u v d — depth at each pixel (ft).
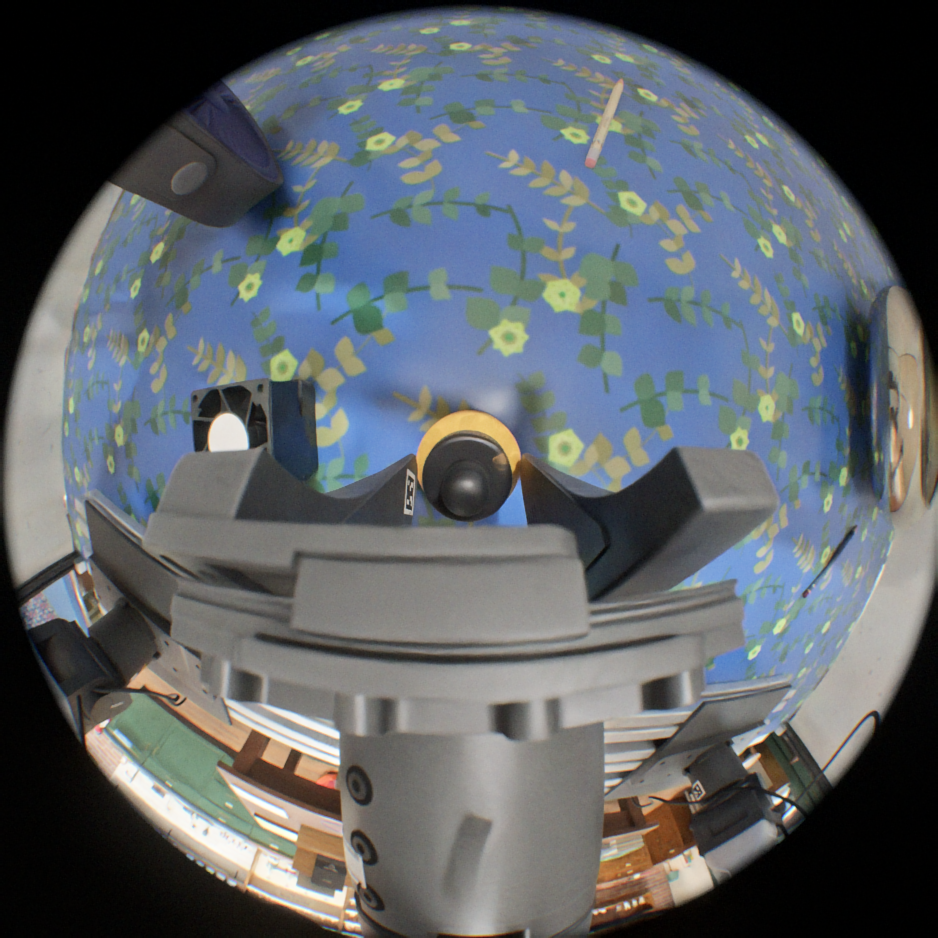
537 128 0.453
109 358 0.556
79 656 0.255
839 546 0.708
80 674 0.222
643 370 0.596
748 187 0.439
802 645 0.823
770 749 4.196
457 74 0.386
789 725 0.984
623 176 0.482
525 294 0.566
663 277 0.545
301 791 2.107
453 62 0.364
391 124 0.446
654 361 0.591
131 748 2.913
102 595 0.560
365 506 0.273
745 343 0.569
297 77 0.330
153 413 0.608
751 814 0.297
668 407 0.612
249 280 0.543
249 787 1.797
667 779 0.726
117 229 0.414
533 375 0.603
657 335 0.578
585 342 0.586
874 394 0.433
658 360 0.590
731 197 0.462
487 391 0.610
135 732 3.525
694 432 0.623
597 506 0.231
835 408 0.591
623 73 0.341
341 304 0.568
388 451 0.637
